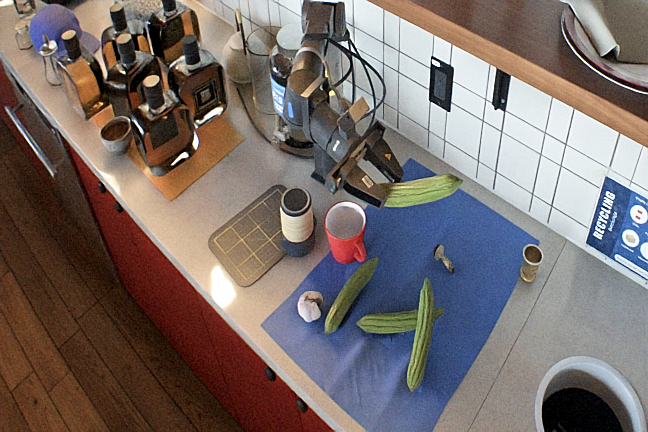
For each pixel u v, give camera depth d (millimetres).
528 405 1032
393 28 1398
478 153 1402
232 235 1257
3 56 1697
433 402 1025
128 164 1385
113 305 2051
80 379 1822
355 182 884
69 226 2290
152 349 1946
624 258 1245
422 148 1515
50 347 1887
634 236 1202
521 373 1078
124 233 1573
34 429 1666
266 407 1361
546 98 1198
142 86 1444
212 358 1512
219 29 1853
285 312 1133
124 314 2031
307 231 1205
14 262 2120
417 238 1298
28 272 2098
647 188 1132
